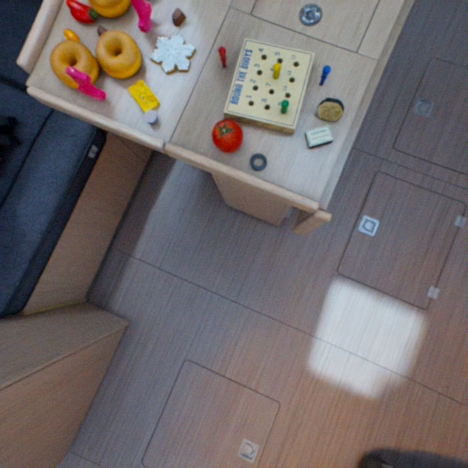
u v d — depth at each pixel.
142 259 1.291
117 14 0.600
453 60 1.318
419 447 1.174
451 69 1.315
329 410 1.199
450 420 1.178
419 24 1.341
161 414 1.226
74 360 0.910
